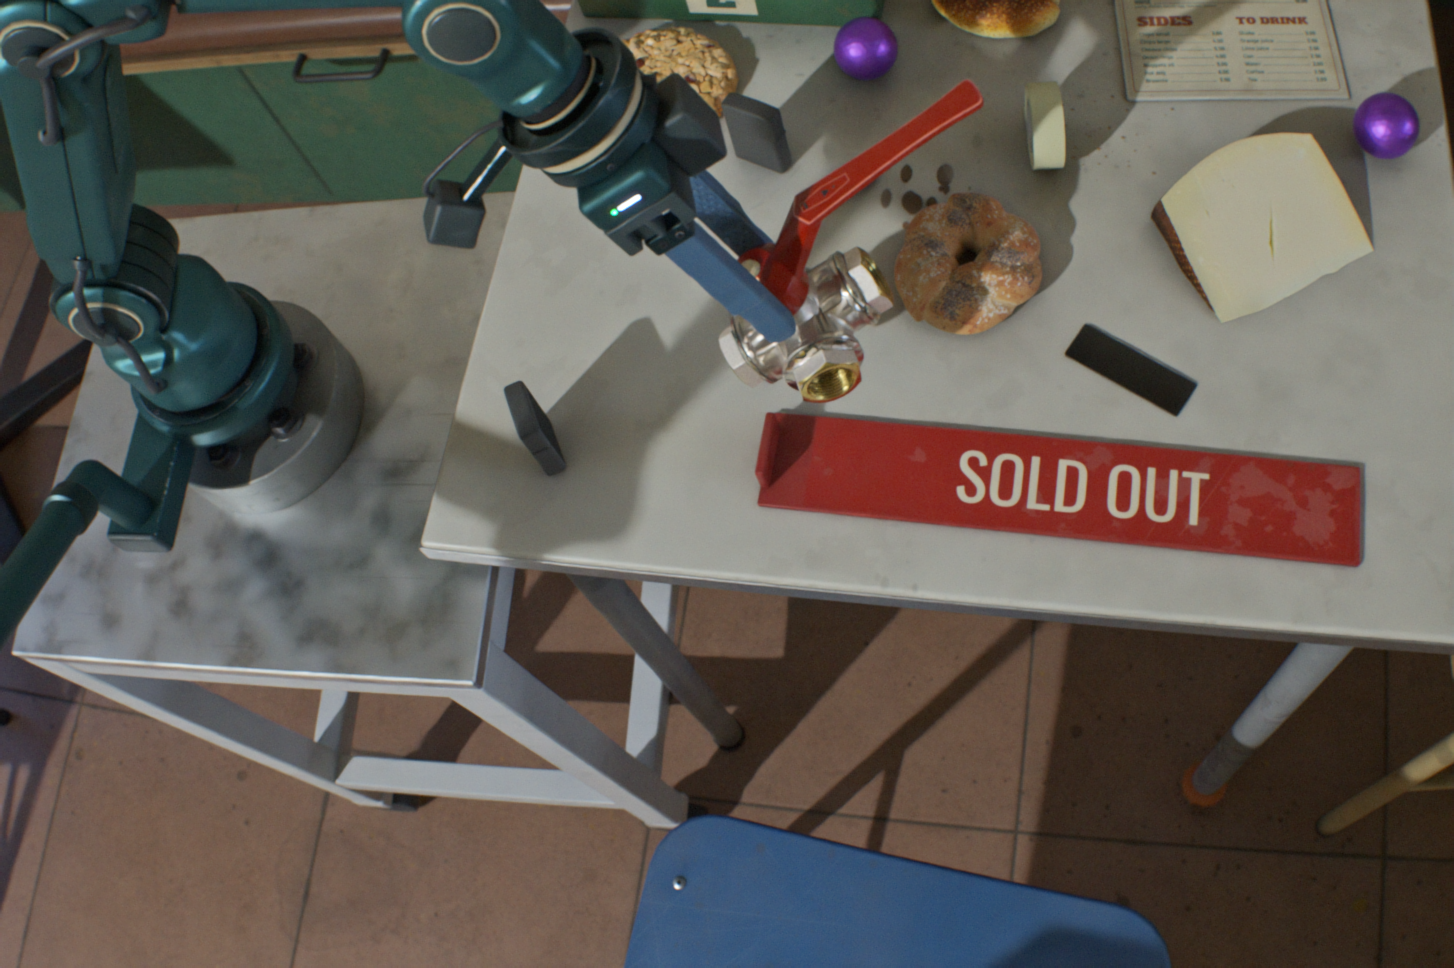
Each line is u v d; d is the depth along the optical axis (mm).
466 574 846
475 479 807
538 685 933
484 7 502
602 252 857
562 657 1549
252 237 996
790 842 972
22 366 1897
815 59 889
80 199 620
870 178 638
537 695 931
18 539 1731
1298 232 757
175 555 894
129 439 942
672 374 811
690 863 980
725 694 1495
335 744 1332
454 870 1469
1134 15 855
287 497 881
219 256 995
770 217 843
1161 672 1412
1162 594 701
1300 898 1287
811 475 762
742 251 700
